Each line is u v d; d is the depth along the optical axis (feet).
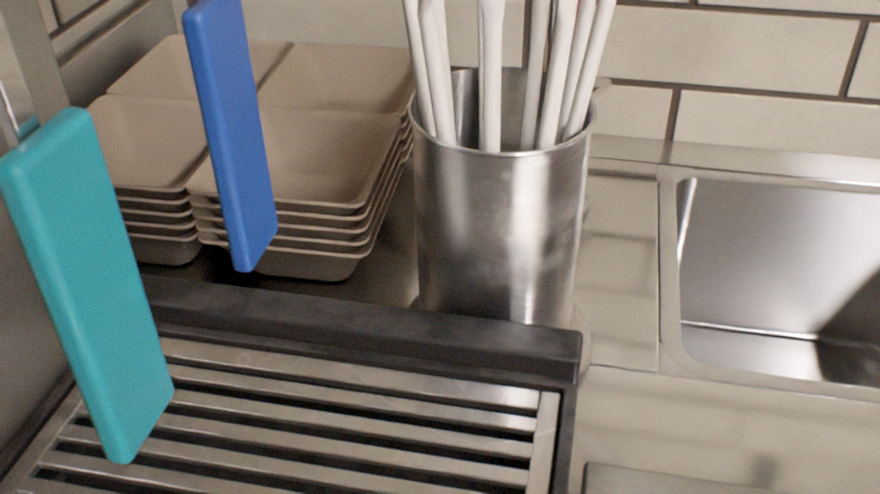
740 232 2.110
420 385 1.211
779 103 2.091
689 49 2.055
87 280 0.654
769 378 1.485
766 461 1.332
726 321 2.289
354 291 1.690
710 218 2.104
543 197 1.210
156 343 0.774
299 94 2.016
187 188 1.546
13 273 1.106
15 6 1.053
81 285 0.647
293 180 1.806
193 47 0.810
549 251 1.281
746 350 2.226
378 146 1.771
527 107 1.359
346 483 1.073
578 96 1.192
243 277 1.731
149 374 0.768
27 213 0.584
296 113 1.800
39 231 0.595
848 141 2.112
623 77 2.135
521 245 1.251
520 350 1.213
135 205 1.614
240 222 0.938
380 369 1.238
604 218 1.893
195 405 1.187
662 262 1.763
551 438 1.128
